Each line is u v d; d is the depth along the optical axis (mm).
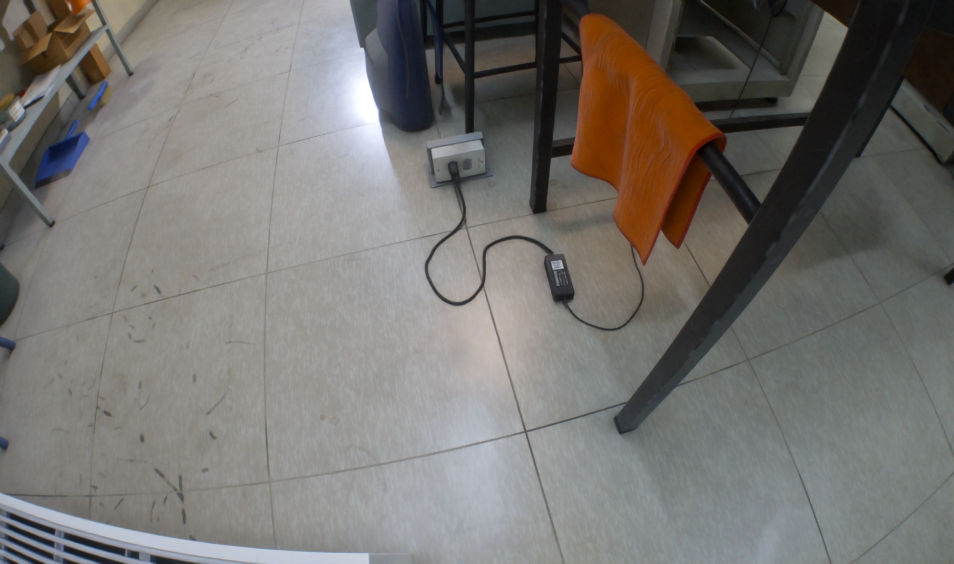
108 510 624
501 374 780
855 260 875
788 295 835
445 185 1045
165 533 612
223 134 1239
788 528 580
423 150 1120
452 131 1159
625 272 887
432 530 635
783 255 300
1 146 883
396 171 1081
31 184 1249
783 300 829
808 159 230
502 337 820
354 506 657
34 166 1274
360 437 724
